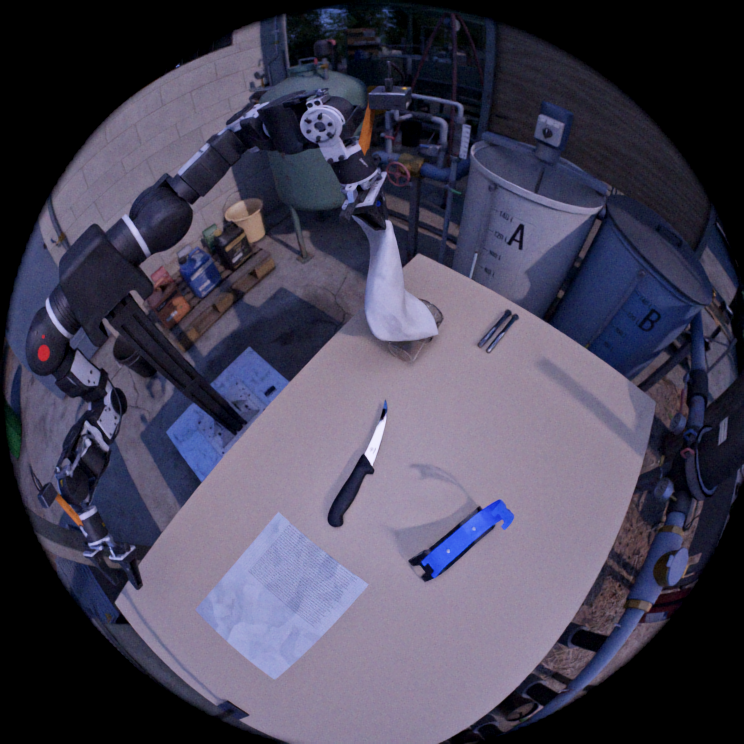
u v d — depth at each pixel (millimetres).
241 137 398
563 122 701
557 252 980
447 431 612
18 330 893
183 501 1294
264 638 425
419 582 483
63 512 1165
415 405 639
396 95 249
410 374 671
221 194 1826
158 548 495
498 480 563
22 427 1425
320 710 342
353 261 1968
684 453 582
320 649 421
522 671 369
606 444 580
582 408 622
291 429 621
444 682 378
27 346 250
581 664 804
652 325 814
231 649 405
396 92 249
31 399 1564
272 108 295
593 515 512
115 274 360
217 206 1865
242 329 1747
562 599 439
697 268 665
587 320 1066
